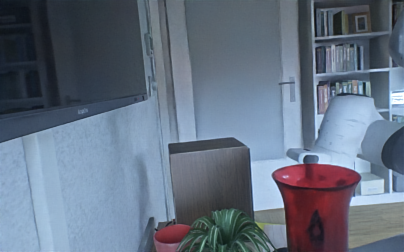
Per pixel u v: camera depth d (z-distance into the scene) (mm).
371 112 637
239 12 2404
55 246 359
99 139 600
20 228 323
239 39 2431
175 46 2383
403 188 2562
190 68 2417
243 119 2515
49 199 354
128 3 676
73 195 460
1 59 213
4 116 213
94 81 406
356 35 2391
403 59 646
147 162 1101
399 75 2712
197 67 2433
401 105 2571
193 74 2437
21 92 234
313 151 647
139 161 963
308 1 2404
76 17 361
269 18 2428
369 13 2478
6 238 300
